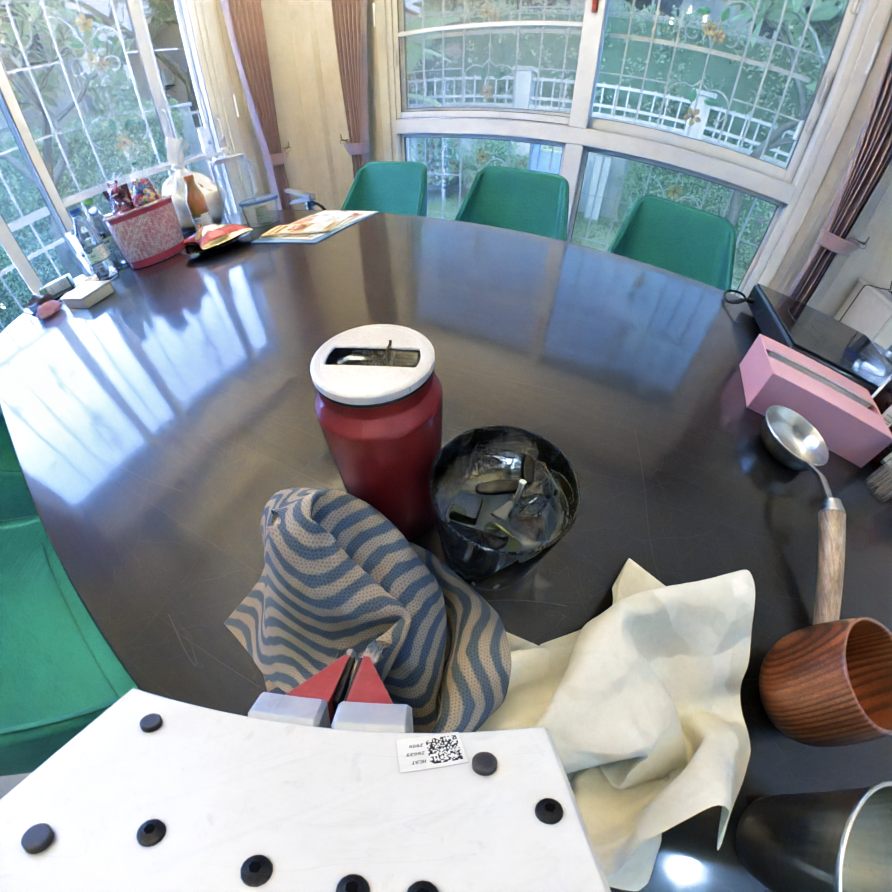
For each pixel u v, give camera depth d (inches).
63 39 20.60
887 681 4.11
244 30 37.97
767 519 10.05
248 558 9.29
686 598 6.50
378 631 6.08
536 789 2.12
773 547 9.31
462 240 28.09
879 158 23.28
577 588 8.90
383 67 53.57
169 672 6.88
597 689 5.29
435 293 20.42
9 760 5.70
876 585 7.79
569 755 4.89
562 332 17.64
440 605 7.22
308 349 16.37
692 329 19.05
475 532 7.00
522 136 55.55
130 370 15.88
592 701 5.14
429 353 6.30
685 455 12.08
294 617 6.05
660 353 16.81
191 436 12.49
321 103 63.51
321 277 22.63
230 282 23.27
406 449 6.59
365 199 52.62
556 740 5.01
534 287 21.45
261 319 18.74
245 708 6.61
